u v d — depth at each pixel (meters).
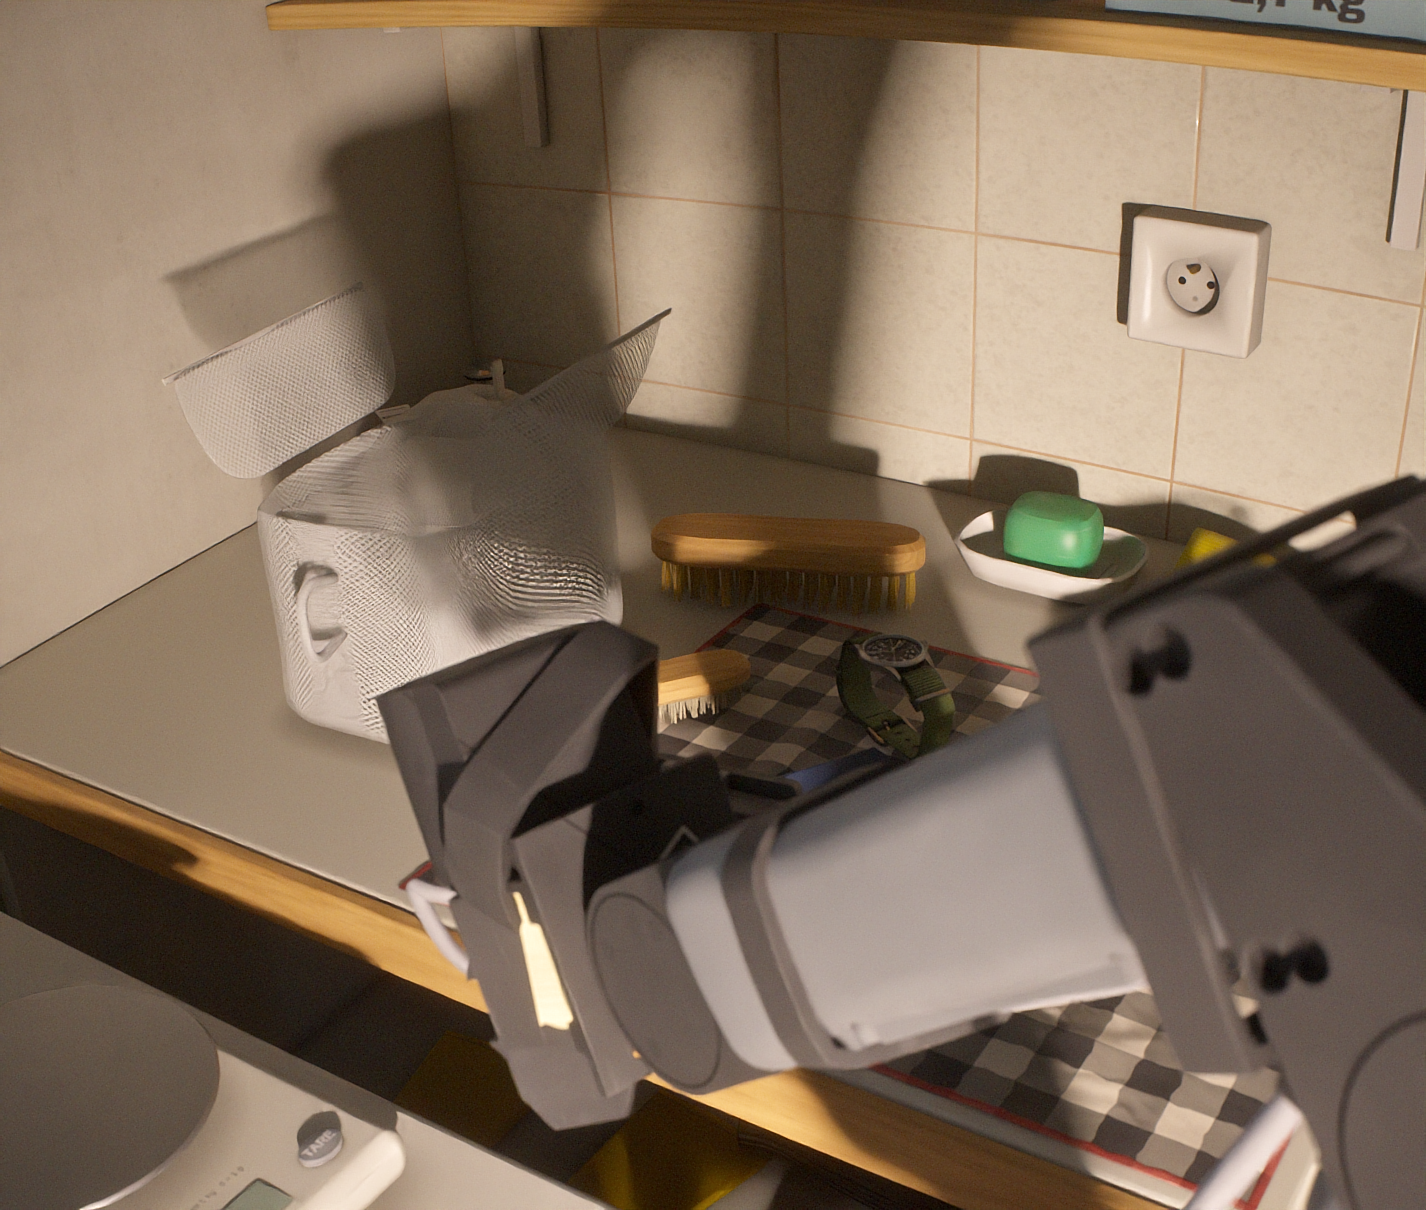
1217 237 0.946
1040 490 1.158
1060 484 1.146
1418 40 0.722
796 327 1.206
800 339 1.210
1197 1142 0.662
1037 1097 0.693
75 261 1.044
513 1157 1.334
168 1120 0.684
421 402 1.222
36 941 0.878
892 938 0.324
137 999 0.750
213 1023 0.812
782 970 0.356
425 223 1.302
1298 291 0.967
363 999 1.509
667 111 1.166
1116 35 0.780
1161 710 0.221
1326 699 0.197
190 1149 0.698
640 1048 0.451
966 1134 0.681
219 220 1.131
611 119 1.197
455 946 0.563
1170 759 0.223
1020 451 1.152
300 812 0.919
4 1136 0.683
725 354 1.256
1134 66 0.951
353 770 0.950
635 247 1.250
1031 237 1.057
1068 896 0.276
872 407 1.205
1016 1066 0.708
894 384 1.183
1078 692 0.230
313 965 1.447
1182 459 1.078
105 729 1.016
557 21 0.968
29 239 1.009
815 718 0.948
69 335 1.061
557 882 0.453
